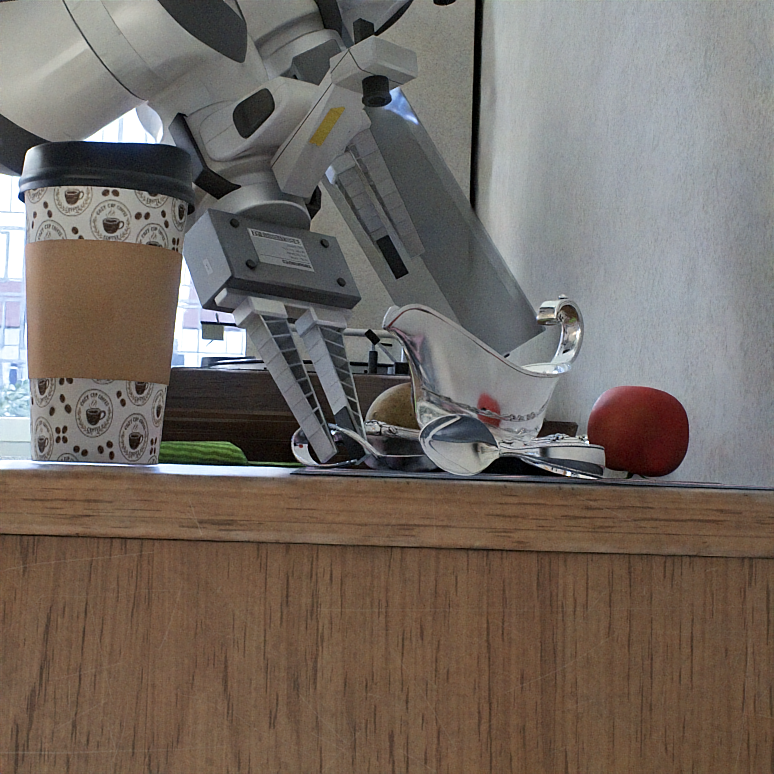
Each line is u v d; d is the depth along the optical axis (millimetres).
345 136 779
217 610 455
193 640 454
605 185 1244
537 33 1677
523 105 1773
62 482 447
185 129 790
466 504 453
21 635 451
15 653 451
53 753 449
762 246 797
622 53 1193
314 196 842
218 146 780
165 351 661
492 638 459
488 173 2118
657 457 810
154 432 659
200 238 763
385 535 451
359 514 451
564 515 454
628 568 462
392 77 745
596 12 1314
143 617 454
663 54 1048
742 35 850
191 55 767
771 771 460
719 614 463
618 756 458
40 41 746
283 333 763
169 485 449
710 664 462
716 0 910
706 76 927
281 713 454
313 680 455
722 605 463
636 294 1108
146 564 455
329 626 456
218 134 783
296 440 755
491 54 2135
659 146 1050
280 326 765
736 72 860
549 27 1589
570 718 458
